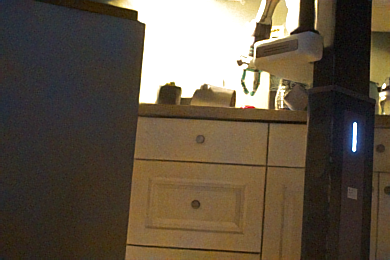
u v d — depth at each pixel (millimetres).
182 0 3901
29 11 1684
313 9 2755
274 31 3833
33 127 1653
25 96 1656
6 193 1613
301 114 3100
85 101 1703
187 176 3116
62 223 1648
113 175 1703
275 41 2794
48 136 1662
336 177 2645
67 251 1643
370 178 2759
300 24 2736
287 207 3071
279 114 3107
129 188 1712
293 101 3182
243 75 3311
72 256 1646
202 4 3888
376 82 3748
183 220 3088
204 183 3114
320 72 2746
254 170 3099
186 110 3140
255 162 3105
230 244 3054
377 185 3051
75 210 1662
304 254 2639
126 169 1716
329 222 2603
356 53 2797
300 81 2995
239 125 3137
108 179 1698
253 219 3065
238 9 3869
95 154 1695
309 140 2711
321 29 2776
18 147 1636
